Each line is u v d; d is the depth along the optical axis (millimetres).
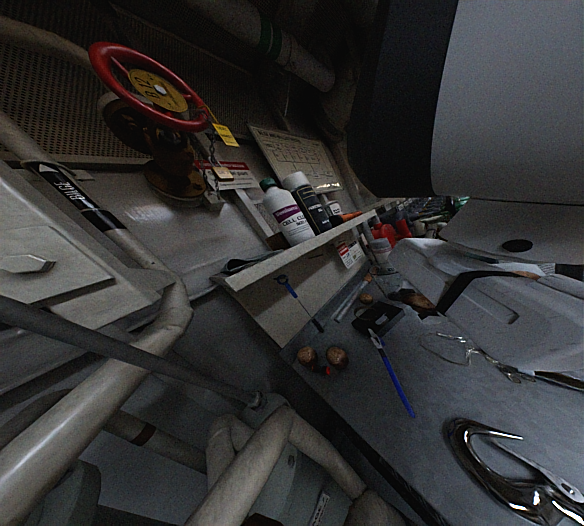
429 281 172
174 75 214
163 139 270
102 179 362
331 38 648
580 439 136
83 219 336
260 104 681
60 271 77
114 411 87
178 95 218
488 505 124
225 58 594
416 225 1083
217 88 556
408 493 475
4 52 285
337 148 1059
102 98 245
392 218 785
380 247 505
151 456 355
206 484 412
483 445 151
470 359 222
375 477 501
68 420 73
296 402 631
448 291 144
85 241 93
